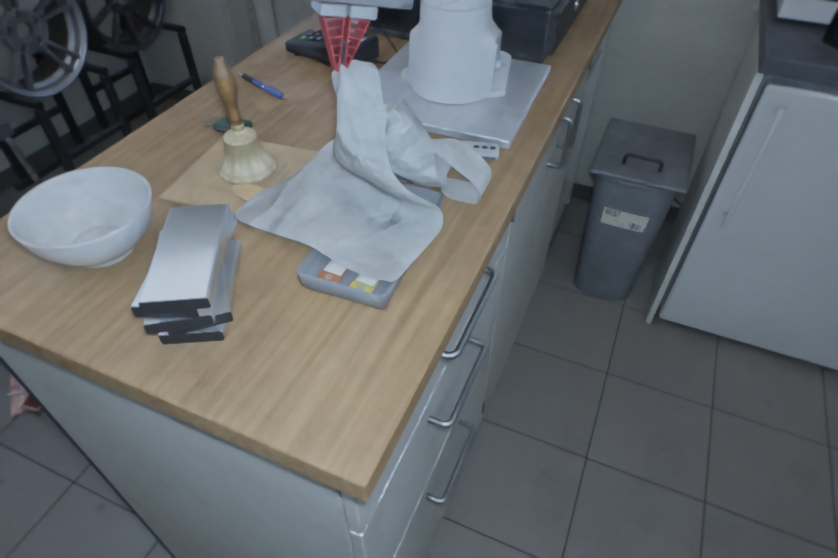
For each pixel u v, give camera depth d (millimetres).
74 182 684
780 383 1686
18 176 2338
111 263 662
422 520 1018
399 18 1098
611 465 1499
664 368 1722
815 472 1487
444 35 851
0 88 2228
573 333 1818
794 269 1509
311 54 1041
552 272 2018
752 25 1689
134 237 631
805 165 1325
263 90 973
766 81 1270
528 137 869
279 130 880
